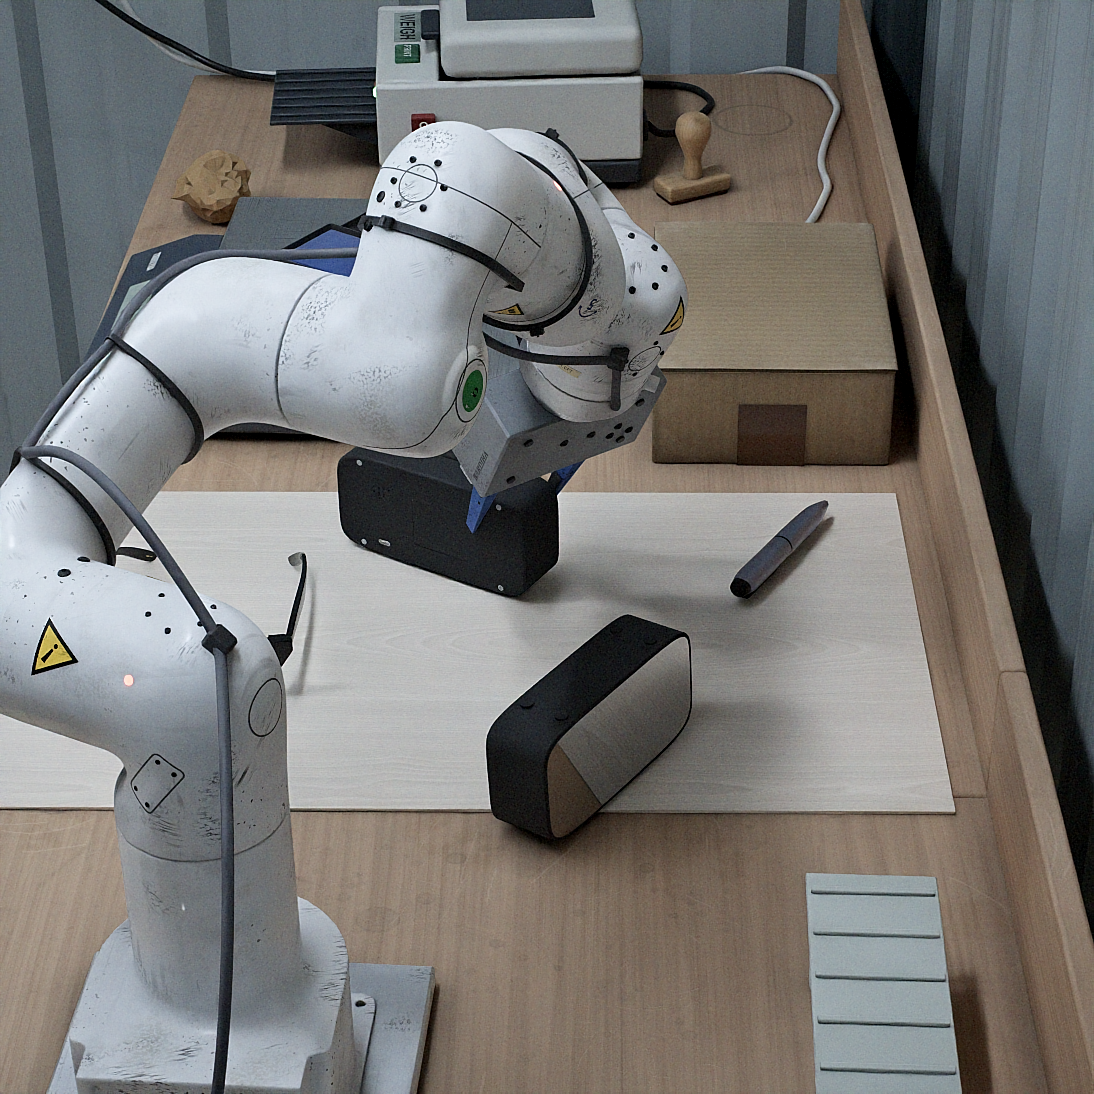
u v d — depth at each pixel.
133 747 1.071
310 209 2.001
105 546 1.166
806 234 1.896
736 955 1.319
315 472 1.755
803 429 1.739
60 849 1.401
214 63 2.364
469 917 1.348
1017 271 1.819
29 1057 1.259
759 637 1.569
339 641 1.570
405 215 1.168
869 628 1.577
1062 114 1.681
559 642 1.567
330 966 1.184
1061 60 1.665
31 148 2.512
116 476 1.167
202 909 1.113
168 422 1.192
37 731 1.492
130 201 2.540
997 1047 1.259
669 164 2.209
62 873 1.383
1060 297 1.646
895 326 1.890
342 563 1.648
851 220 2.105
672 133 2.227
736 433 1.744
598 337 1.373
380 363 1.160
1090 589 1.541
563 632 1.576
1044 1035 1.240
